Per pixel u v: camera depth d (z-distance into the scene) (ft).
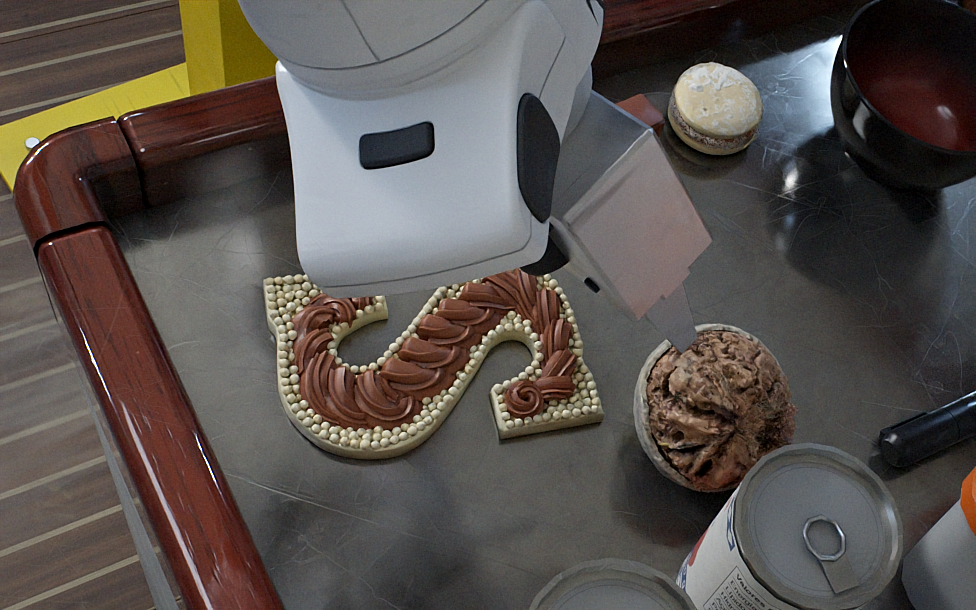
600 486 2.058
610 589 1.612
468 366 2.061
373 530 1.923
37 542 4.582
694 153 2.460
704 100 2.415
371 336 2.083
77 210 1.912
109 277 1.872
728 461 1.934
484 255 1.047
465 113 1.058
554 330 2.126
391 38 1.028
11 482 4.662
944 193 2.584
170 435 1.779
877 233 2.483
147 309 1.883
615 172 1.231
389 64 1.050
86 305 1.841
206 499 1.748
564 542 1.994
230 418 1.950
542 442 2.070
